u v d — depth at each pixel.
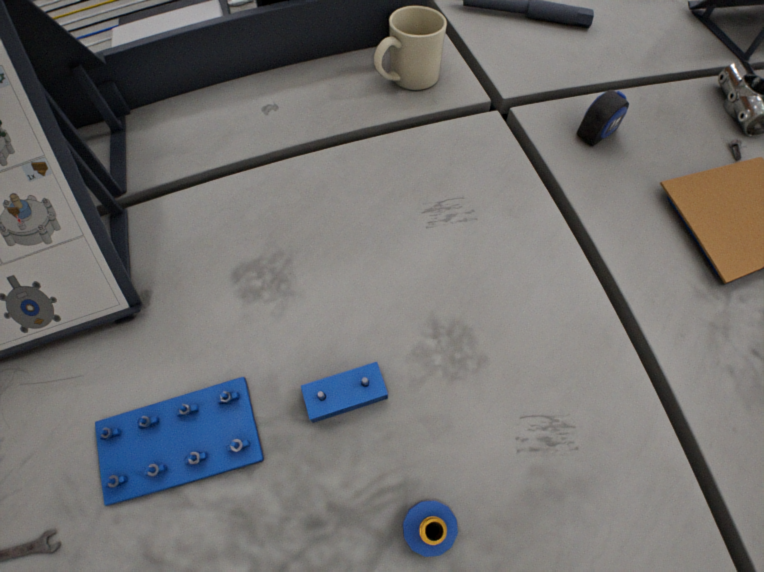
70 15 0.743
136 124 0.612
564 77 0.663
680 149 0.609
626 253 0.531
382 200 0.555
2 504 0.398
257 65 0.640
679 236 0.544
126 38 0.562
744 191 0.557
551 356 0.476
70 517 0.398
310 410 0.430
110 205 0.519
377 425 0.445
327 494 0.417
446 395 0.458
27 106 0.351
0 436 0.427
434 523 0.408
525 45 0.694
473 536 0.403
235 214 0.544
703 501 0.413
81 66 0.495
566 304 0.501
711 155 0.607
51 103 0.405
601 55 0.693
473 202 0.556
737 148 0.602
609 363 0.473
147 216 0.543
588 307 0.500
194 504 0.409
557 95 0.663
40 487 0.408
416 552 0.378
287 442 0.436
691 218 0.533
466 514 0.411
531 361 0.474
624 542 0.399
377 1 0.608
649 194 0.570
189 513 0.406
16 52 0.329
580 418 0.449
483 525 0.407
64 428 0.434
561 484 0.422
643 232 0.544
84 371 0.460
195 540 0.396
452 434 0.442
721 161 0.603
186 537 0.396
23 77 0.340
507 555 0.396
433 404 0.454
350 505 0.414
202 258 0.519
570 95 0.671
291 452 0.433
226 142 0.594
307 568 0.389
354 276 0.511
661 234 0.544
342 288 0.505
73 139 0.452
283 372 0.465
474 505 0.415
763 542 0.394
